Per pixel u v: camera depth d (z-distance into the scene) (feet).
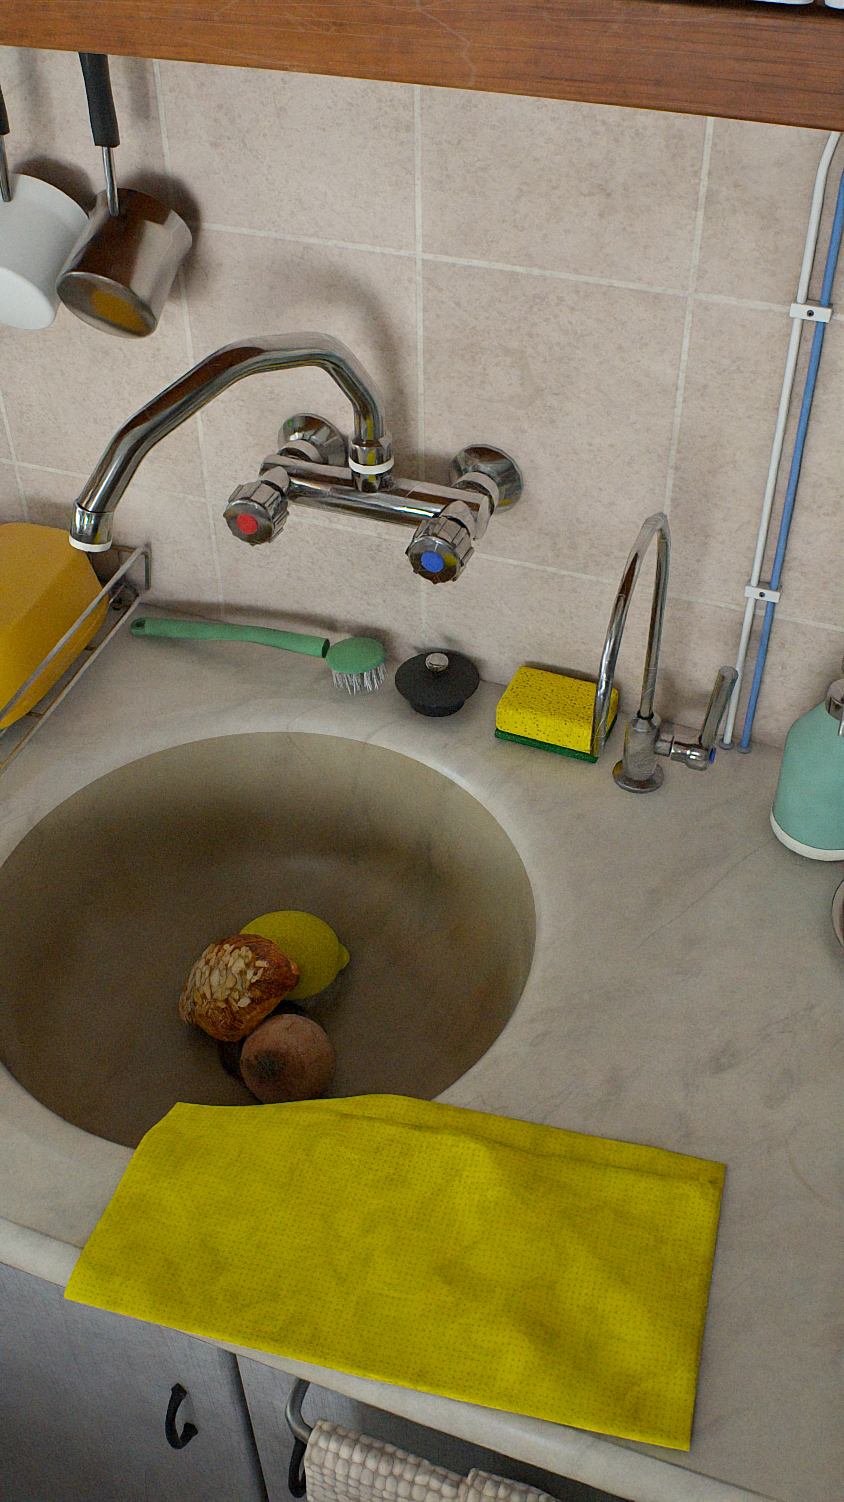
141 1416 3.515
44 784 3.853
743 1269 2.776
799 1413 2.561
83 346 3.911
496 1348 2.632
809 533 3.475
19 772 3.883
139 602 4.468
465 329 3.462
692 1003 3.269
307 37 2.035
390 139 3.223
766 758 3.890
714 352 3.269
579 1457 2.523
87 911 4.031
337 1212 2.871
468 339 3.477
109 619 4.402
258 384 3.784
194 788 4.120
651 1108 3.059
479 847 3.903
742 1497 2.454
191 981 3.763
